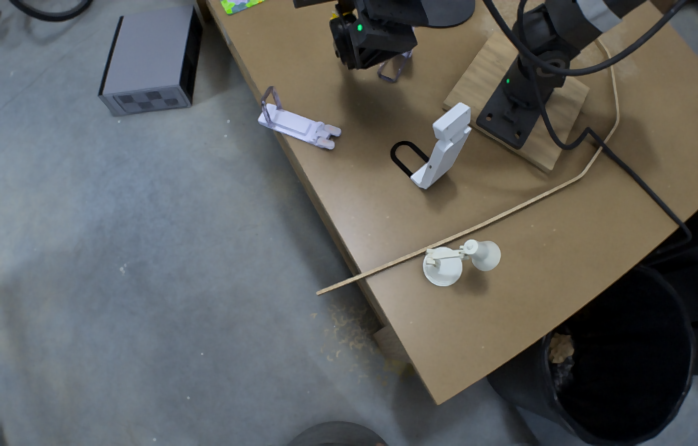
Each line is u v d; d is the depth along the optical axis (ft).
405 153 1.858
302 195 4.945
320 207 4.484
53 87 5.494
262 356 4.368
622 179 1.834
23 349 4.286
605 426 2.869
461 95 1.899
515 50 1.997
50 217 4.835
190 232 4.793
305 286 4.613
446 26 2.082
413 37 1.334
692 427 4.019
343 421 4.135
